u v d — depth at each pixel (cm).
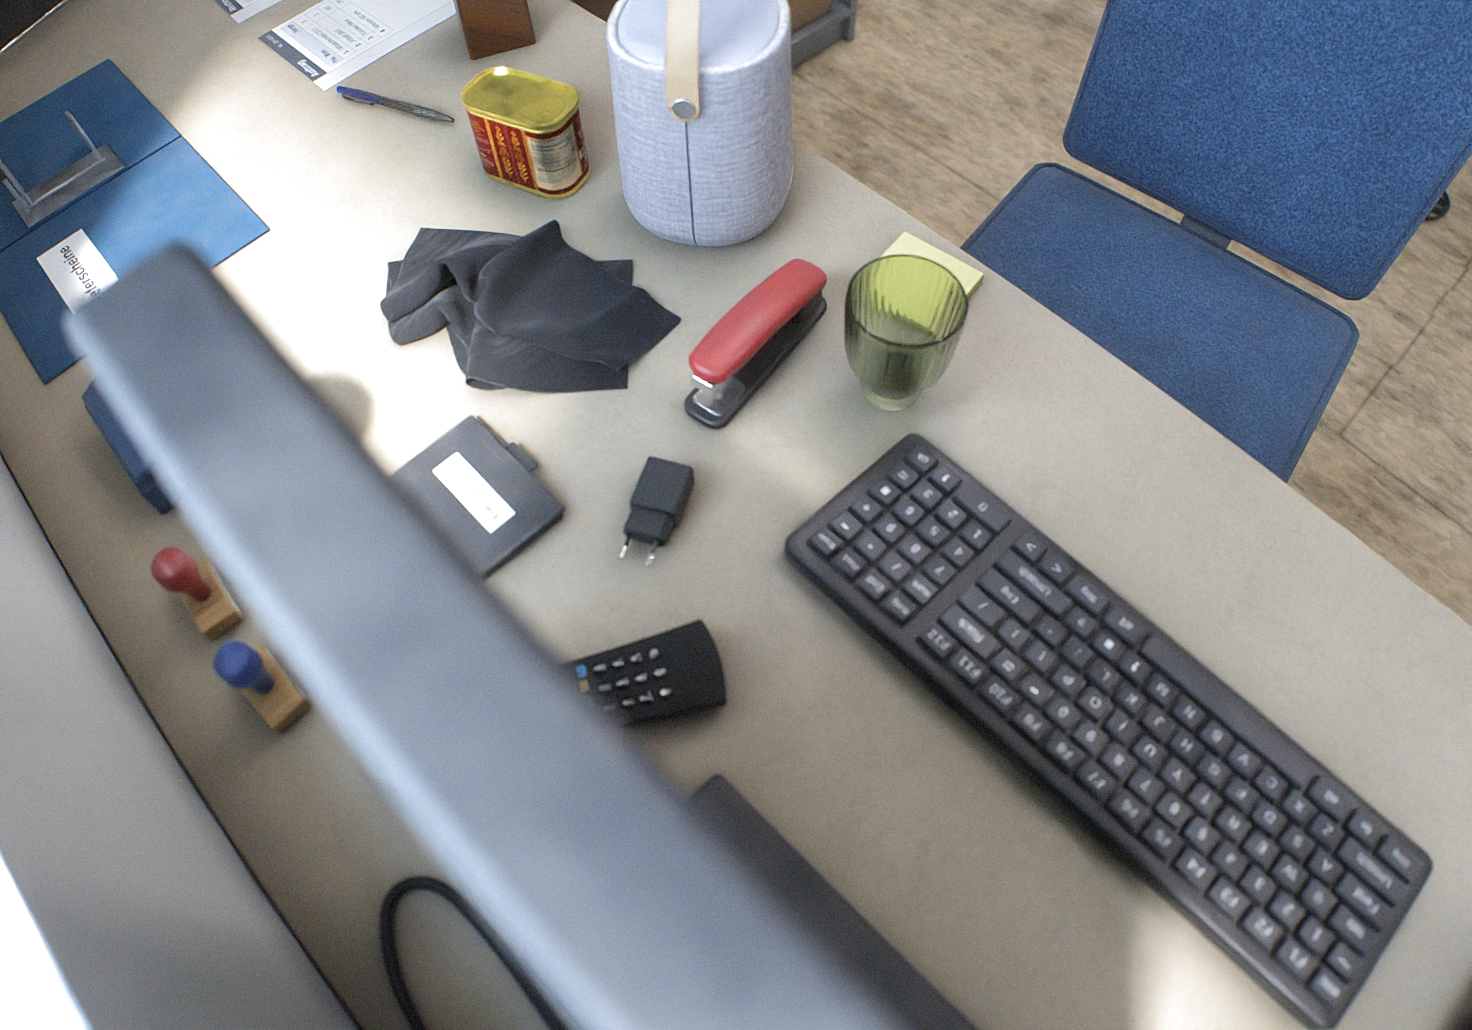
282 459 22.5
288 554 21.2
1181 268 113.0
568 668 20.2
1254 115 101.7
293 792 59.7
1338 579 63.8
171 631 65.3
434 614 20.4
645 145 70.6
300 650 20.3
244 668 56.8
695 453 70.6
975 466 69.2
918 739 60.0
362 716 19.5
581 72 92.1
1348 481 151.1
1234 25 96.4
